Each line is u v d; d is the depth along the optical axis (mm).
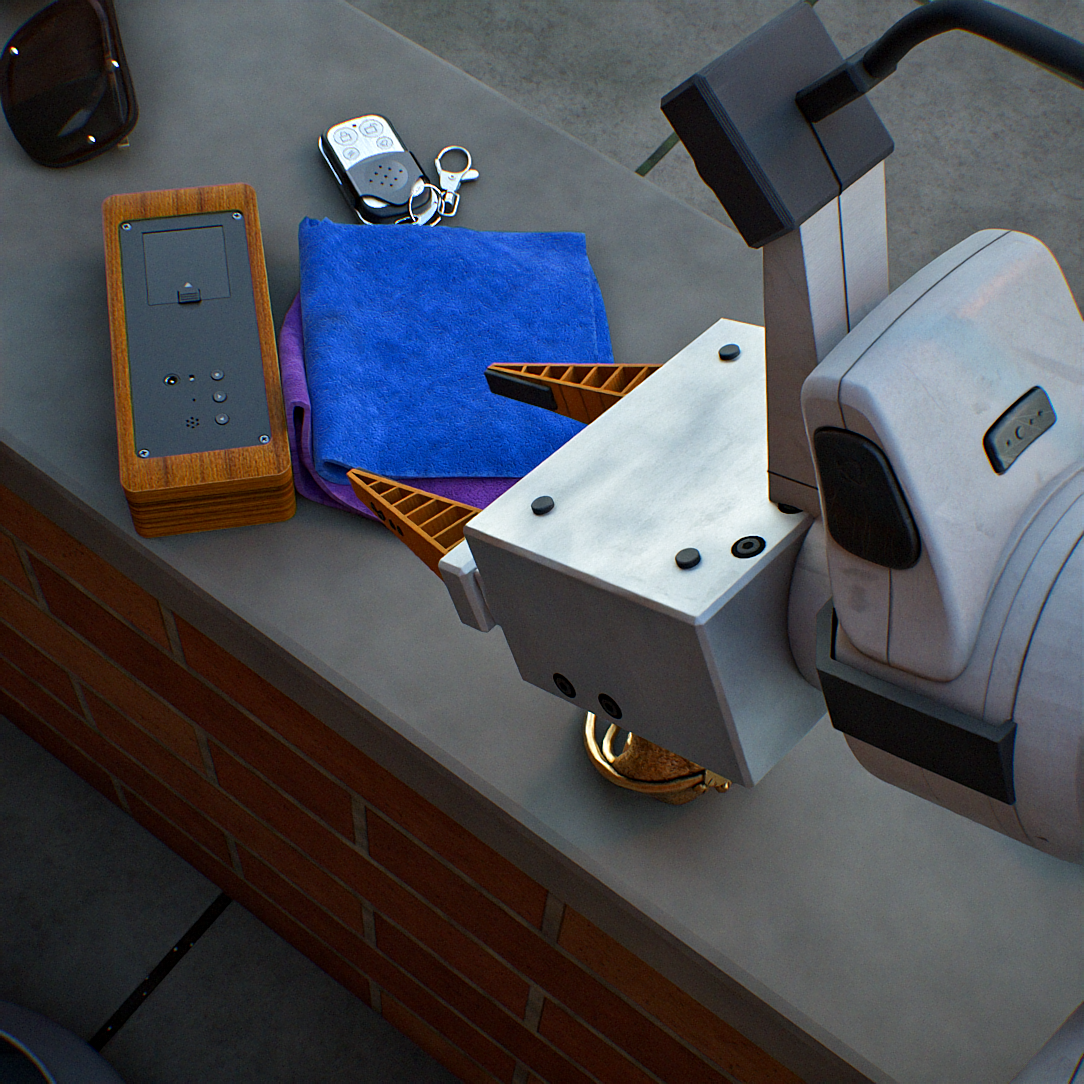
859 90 314
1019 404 336
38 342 664
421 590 616
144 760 1002
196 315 636
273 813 896
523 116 745
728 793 582
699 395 445
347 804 795
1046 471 343
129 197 664
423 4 1596
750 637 383
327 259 660
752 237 334
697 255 709
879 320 331
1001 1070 538
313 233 666
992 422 333
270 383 621
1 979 1094
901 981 551
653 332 686
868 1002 547
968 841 579
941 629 334
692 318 691
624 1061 805
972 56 1607
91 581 803
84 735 1059
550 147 736
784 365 360
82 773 1150
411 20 1584
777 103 326
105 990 1094
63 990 1092
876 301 358
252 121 733
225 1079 1070
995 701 332
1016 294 337
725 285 701
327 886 934
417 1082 1076
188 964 1106
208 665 778
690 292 698
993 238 345
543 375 526
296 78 748
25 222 695
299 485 629
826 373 325
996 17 292
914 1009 547
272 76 748
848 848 574
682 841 572
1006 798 337
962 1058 539
